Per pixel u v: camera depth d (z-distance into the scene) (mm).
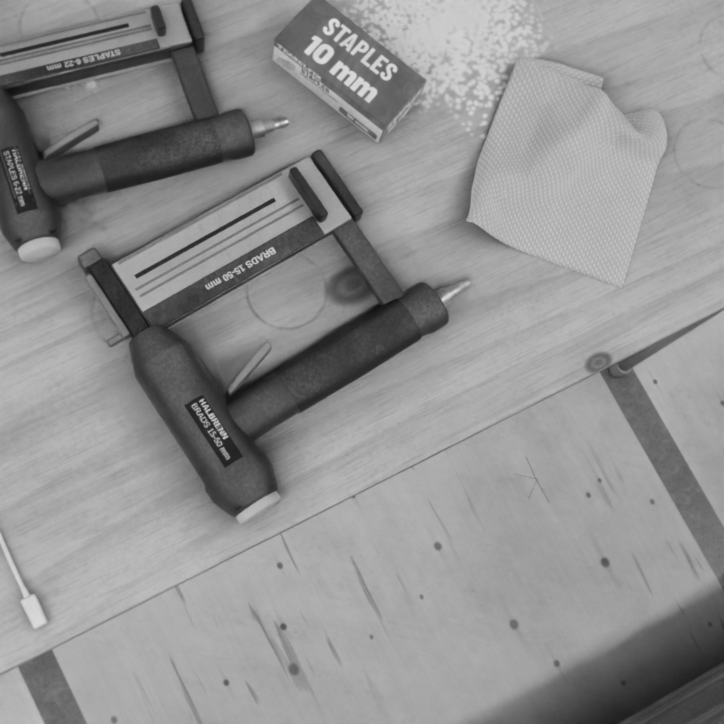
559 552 1761
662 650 1748
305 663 1682
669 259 1122
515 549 1754
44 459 1012
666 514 1794
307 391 1012
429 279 1089
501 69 1144
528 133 1122
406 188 1105
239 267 1037
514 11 1159
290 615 1694
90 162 1032
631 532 1781
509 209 1107
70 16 1102
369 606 1710
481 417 1066
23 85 1052
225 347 1052
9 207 1006
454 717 1691
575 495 1783
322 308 1070
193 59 1085
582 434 1805
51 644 980
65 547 998
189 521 1015
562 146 1103
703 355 1857
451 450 1775
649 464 1808
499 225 1099
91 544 1001
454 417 1063
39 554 994
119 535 1006
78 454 1016
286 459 1037
